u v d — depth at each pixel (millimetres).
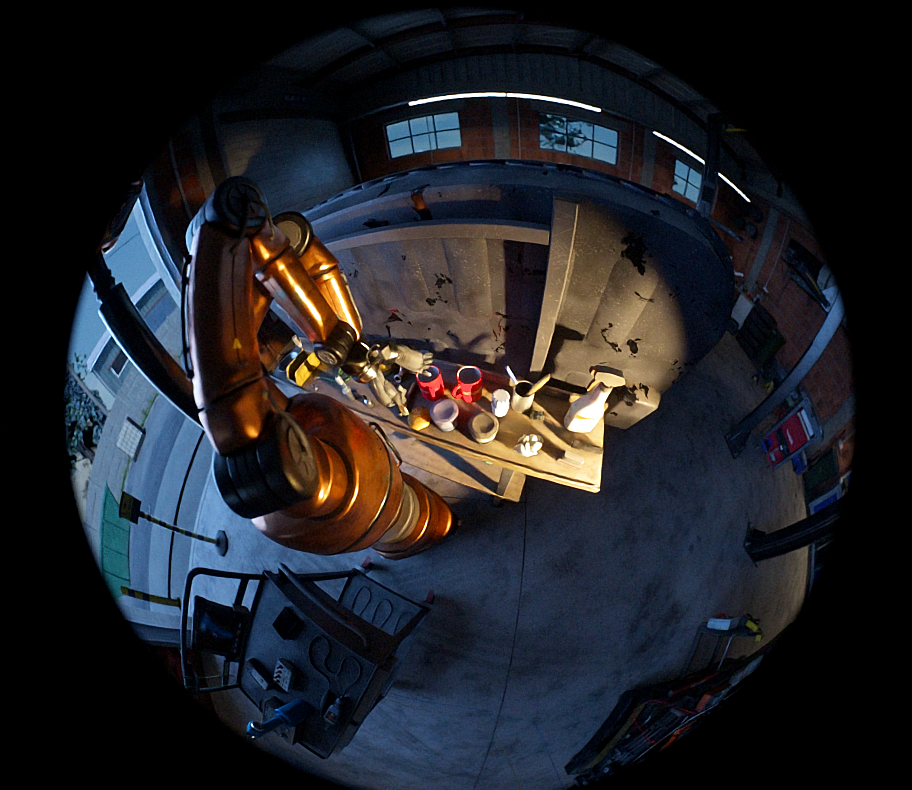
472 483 1065
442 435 689
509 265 418
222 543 1062
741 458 1073
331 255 314
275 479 163
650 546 989
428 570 1130
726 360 1840
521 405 671
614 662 553
